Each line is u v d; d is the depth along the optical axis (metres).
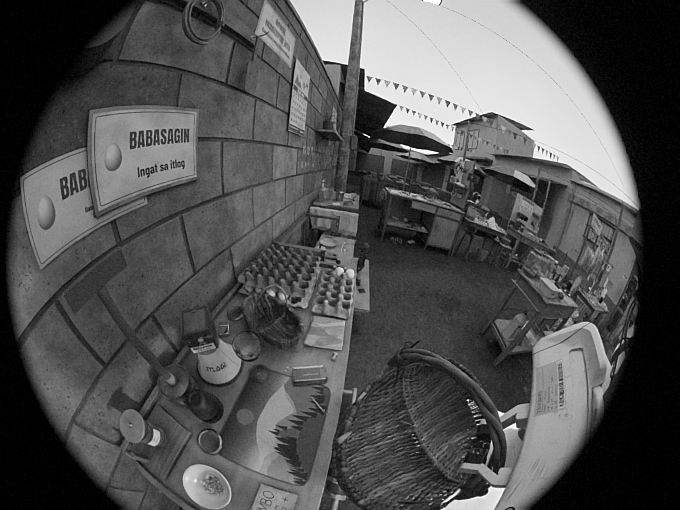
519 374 0.783
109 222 0.184
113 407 0.122
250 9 0.192
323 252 1.032
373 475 0.113
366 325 1.397
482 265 2.574
